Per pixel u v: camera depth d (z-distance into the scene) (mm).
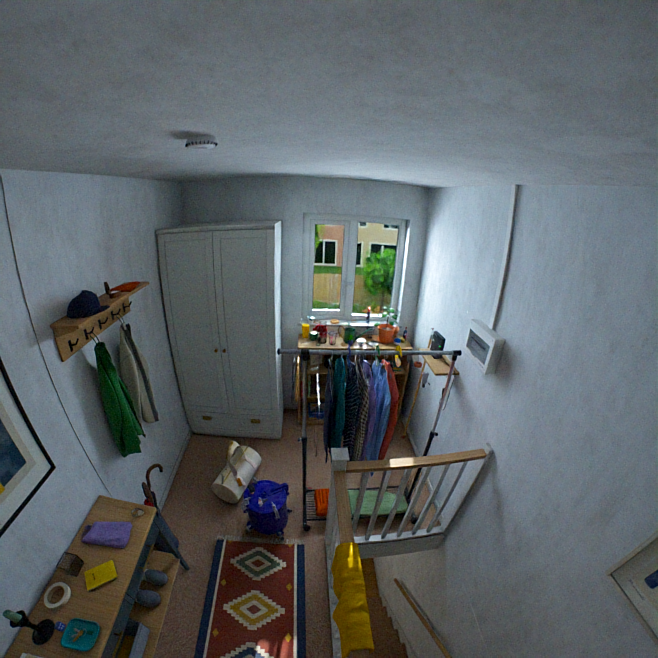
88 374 1308
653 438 581
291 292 2886
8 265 755
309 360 3140
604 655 514
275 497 1863
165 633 1114
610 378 783
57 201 970
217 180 2406
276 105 587
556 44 208
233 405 2701
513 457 1326
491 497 1453
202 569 1570
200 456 2608
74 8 159
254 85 457
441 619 1641
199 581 1481
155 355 2168
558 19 172
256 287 2274
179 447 2539
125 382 1612
